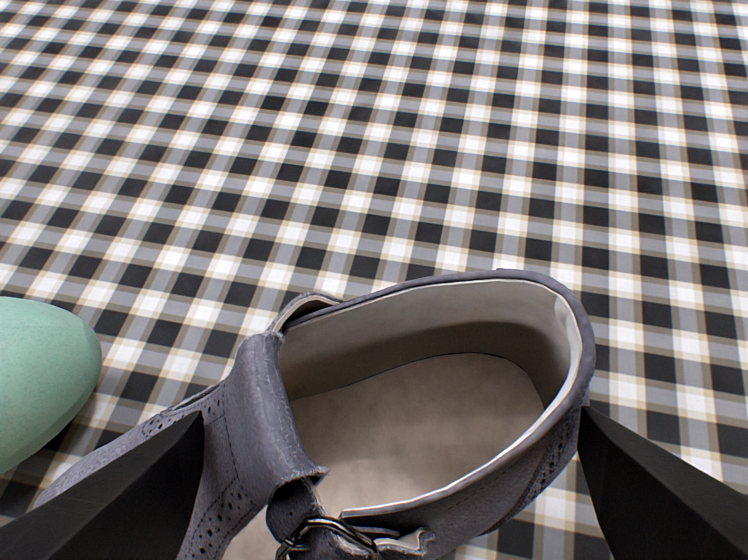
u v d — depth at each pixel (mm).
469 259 253
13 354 178
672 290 241
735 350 225
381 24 352
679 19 346
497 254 254
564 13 353
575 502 196
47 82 330
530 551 188
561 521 193
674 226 260
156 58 340
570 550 188
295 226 266
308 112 310
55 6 373
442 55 333
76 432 215
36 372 181
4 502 202
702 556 82
